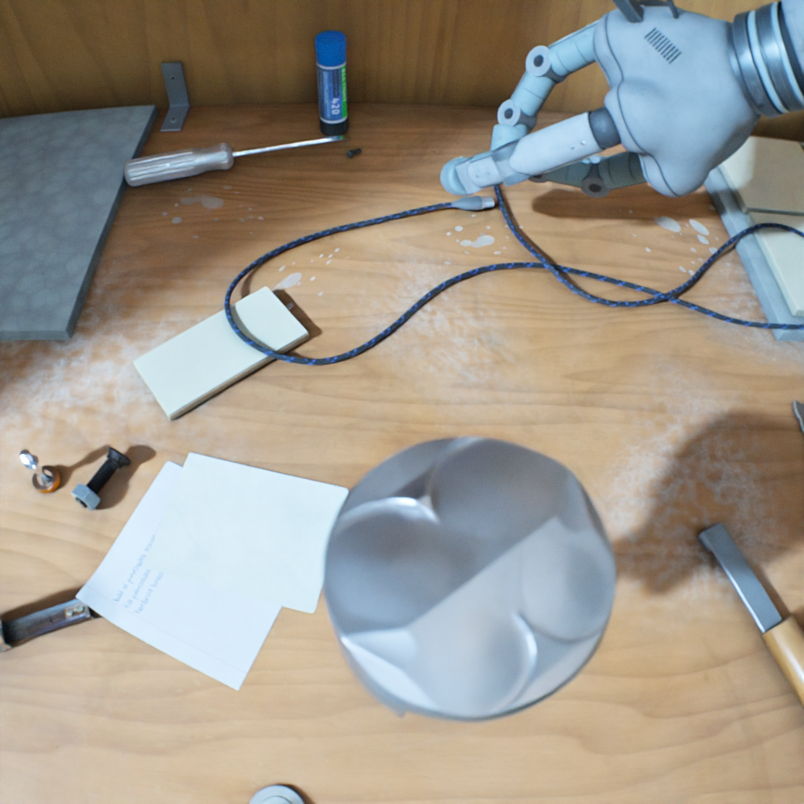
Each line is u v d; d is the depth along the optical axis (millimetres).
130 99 609
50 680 331
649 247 521
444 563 196
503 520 203
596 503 399
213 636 350
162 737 319
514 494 208
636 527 390
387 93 613
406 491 212
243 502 392
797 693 322
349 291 486
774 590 367
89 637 346
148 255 503
